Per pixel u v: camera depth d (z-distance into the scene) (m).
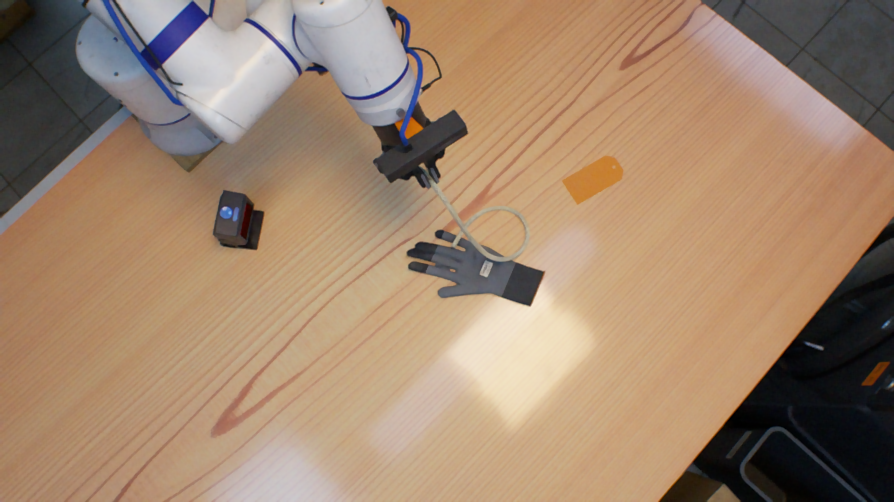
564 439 1.151
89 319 1.227
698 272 1.213
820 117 1.278
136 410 1.184
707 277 1.210
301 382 1.188
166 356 1.206
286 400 1.181
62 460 1.167
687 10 1.341
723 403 1.157
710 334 1.186
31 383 1.201
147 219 1.270
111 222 1.271
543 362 1.183
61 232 1.269
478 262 1.217
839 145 1.263
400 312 1.212
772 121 1.278
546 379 1.176
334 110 1.311
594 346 1.187
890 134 2.097
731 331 1.186
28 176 2.153
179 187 1.283
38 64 2.251
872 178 1.245
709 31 1.328
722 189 1.249
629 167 1.265
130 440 1.172
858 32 2.186
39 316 1.231
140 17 0.724
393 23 0.795
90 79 2.230
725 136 1.274
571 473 1.137
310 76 1.331
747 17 2.210
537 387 1.173
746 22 2.205
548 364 1.182
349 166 1.282
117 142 1.310
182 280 1.239
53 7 2.304
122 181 1.290
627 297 1.206
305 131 1.303
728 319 1.191
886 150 1.258
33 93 2.225
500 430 1.158
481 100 1.307
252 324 1.215
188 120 1.191
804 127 1.274
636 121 1.287
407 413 1.170
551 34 1.337
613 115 1.291
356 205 1.263
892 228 1.531
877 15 2.199
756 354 1.175
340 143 1.294
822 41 2.181
